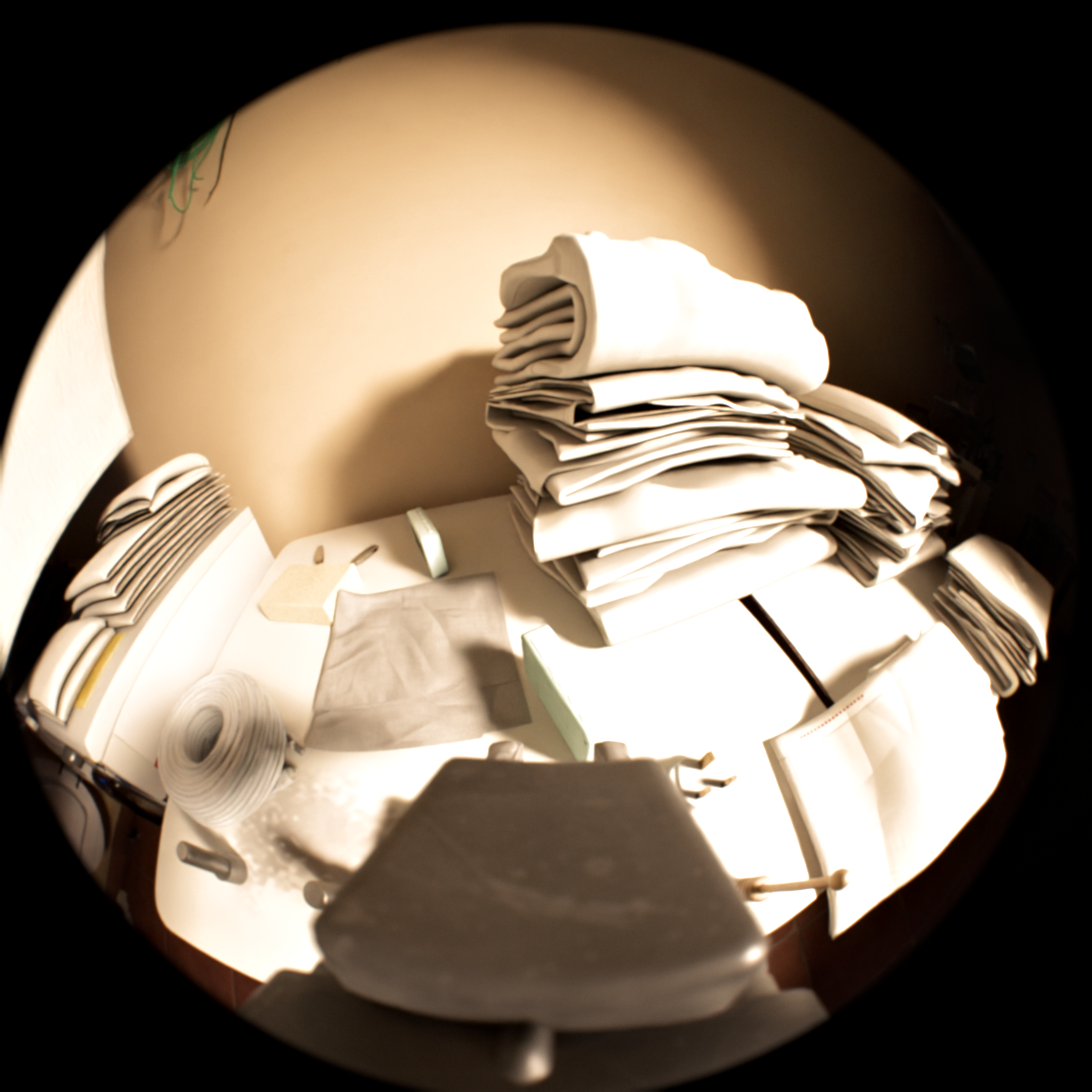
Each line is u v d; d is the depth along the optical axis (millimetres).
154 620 219
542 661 232
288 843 145
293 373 414
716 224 360
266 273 277
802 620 307
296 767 196
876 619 279
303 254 285
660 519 254
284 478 520
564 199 327
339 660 309
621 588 293
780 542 349
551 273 171
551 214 346
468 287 414
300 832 155
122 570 188
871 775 127
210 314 271
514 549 471
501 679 292
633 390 219
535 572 424
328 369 434
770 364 227
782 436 311
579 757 213
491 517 557
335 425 497
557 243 151
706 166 256
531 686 286
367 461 555
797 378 246
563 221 358
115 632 179
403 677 293
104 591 158
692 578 314
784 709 225
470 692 280
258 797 156
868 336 527
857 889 65
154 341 227
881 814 97
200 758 169
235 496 499
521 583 408
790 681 247
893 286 377
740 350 209
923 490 236
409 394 505
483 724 255
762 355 216
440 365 488
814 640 280
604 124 200
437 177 260
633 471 276
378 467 568
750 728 220
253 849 127
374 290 375
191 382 329
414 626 350
